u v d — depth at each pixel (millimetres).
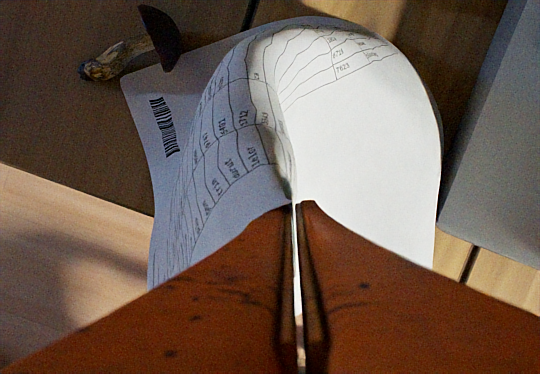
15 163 285
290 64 165
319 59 180
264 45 156
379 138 206
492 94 219
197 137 135
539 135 207
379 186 212
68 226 1150
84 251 1153
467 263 272
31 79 279
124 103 276
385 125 205
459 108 260
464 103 260
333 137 202
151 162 273
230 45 266
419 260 221
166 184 262
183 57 269
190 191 127
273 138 115
